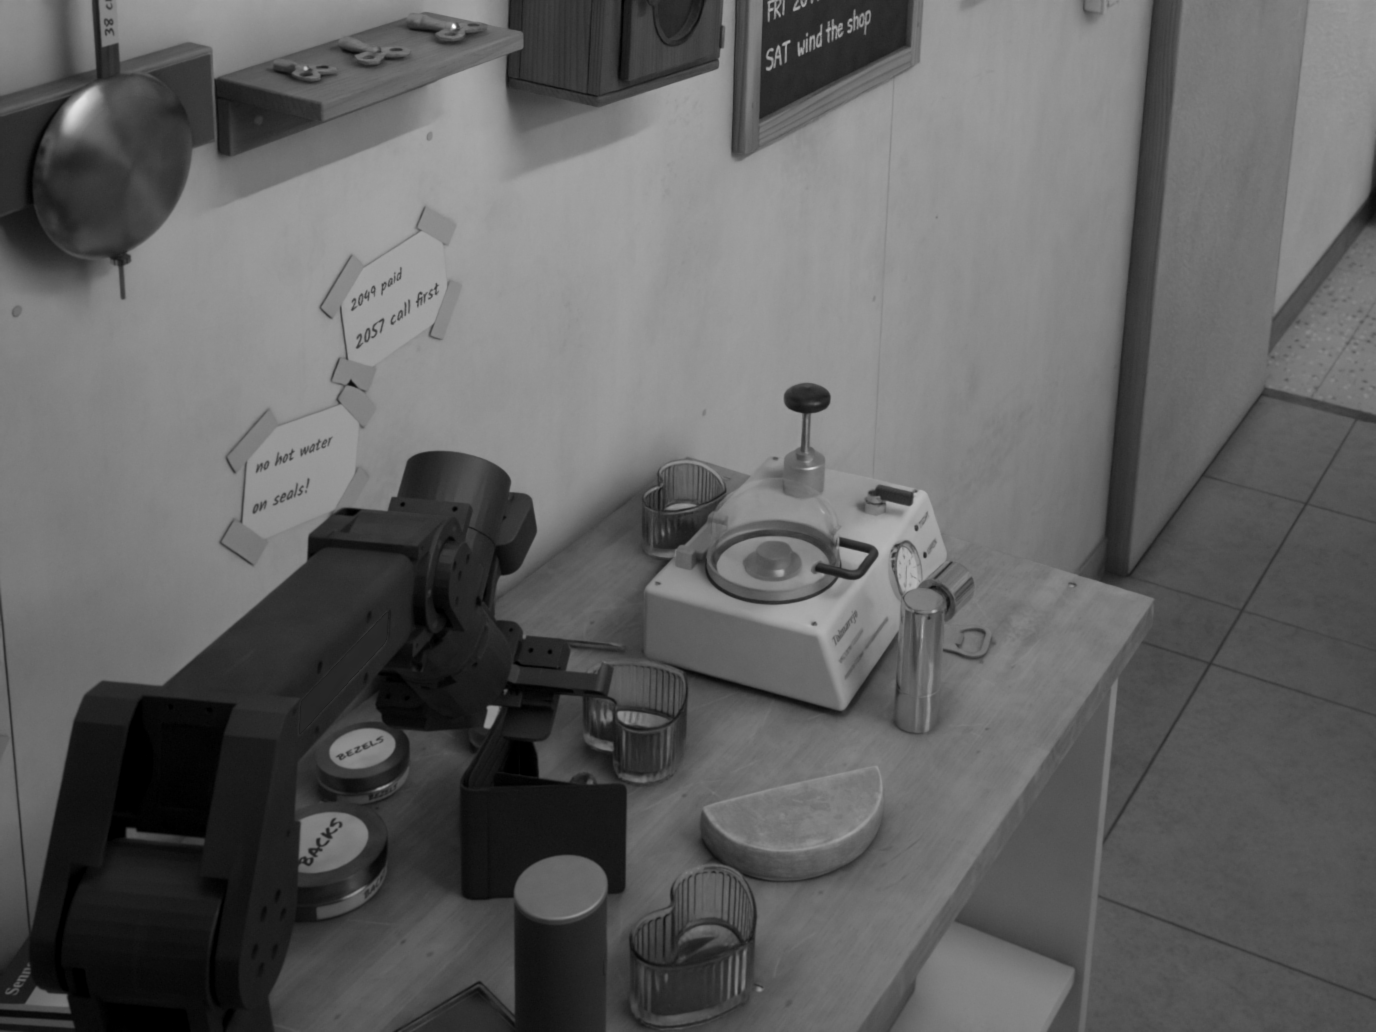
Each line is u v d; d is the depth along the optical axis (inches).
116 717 30.17
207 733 30.60
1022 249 108.31
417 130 58.04
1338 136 182.85
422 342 60.01
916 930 51.76
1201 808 110.07
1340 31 175.69
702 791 56.66
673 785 56.83
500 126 61.81
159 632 51.73
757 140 76.31
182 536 51.90
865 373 91.41
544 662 45.07
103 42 44.97
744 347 79.71
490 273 62.66
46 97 44.29
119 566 50.00
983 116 99.55
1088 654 64.67
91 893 29.48
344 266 56.06
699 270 75.18
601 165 67.57
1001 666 63.68
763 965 50.18
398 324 58.69
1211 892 103.44
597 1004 40.88
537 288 65.25
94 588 49.34
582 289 67.80
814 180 83.01
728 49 74.33
